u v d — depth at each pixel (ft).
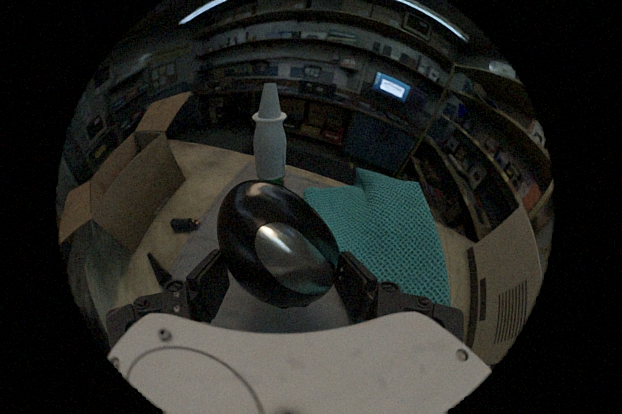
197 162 0.995
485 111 1.045
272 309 0.521
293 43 4.183
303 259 0.216
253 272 0.201
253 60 4.667
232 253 0.214
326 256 0.283
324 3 1.652
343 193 0.956
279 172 0.820
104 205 0.221
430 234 0.464
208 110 6.859
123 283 0.308
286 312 0.521
